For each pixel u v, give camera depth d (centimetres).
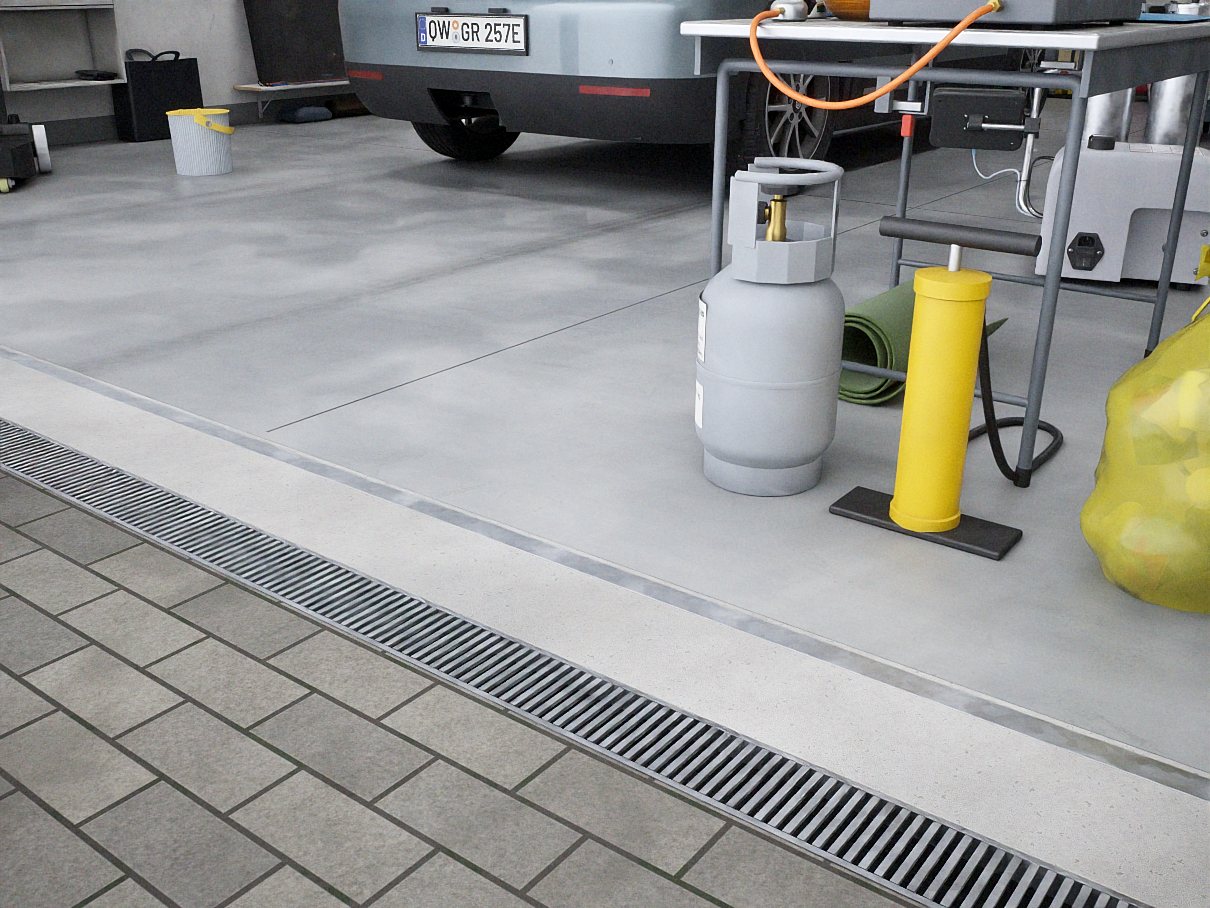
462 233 376.5
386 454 199.7
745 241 170.6
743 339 173.3
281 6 665.7
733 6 379.8
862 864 106.9
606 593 154.5
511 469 193.8
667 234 375.9
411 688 133.5
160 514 177.0
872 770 119.7
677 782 117.9
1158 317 244.6
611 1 373.0
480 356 252.3
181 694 132.1
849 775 119.0
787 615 149.2
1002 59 589.1
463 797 115.6
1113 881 104.7
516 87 405.7
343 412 219.2
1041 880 107.1
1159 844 109.2
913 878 105.2
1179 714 128.9
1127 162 296.6
